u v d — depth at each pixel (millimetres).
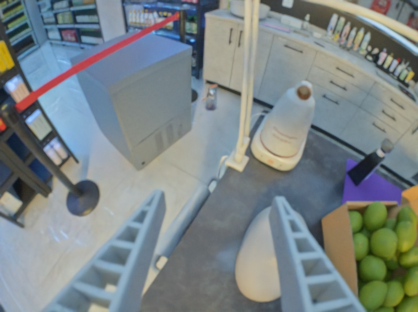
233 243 428
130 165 1521
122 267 55
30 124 965
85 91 1210
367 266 279
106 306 50
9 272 849
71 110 1886
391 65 1188
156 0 1766
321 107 1621
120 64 970
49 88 745
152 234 76
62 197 1298
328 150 612
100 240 1154
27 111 883
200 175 1509
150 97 1130
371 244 301
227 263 400
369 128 1447
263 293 323
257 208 482
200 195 590
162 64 1032
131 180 1444
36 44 3217
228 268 394
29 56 3053
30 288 837
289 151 495
